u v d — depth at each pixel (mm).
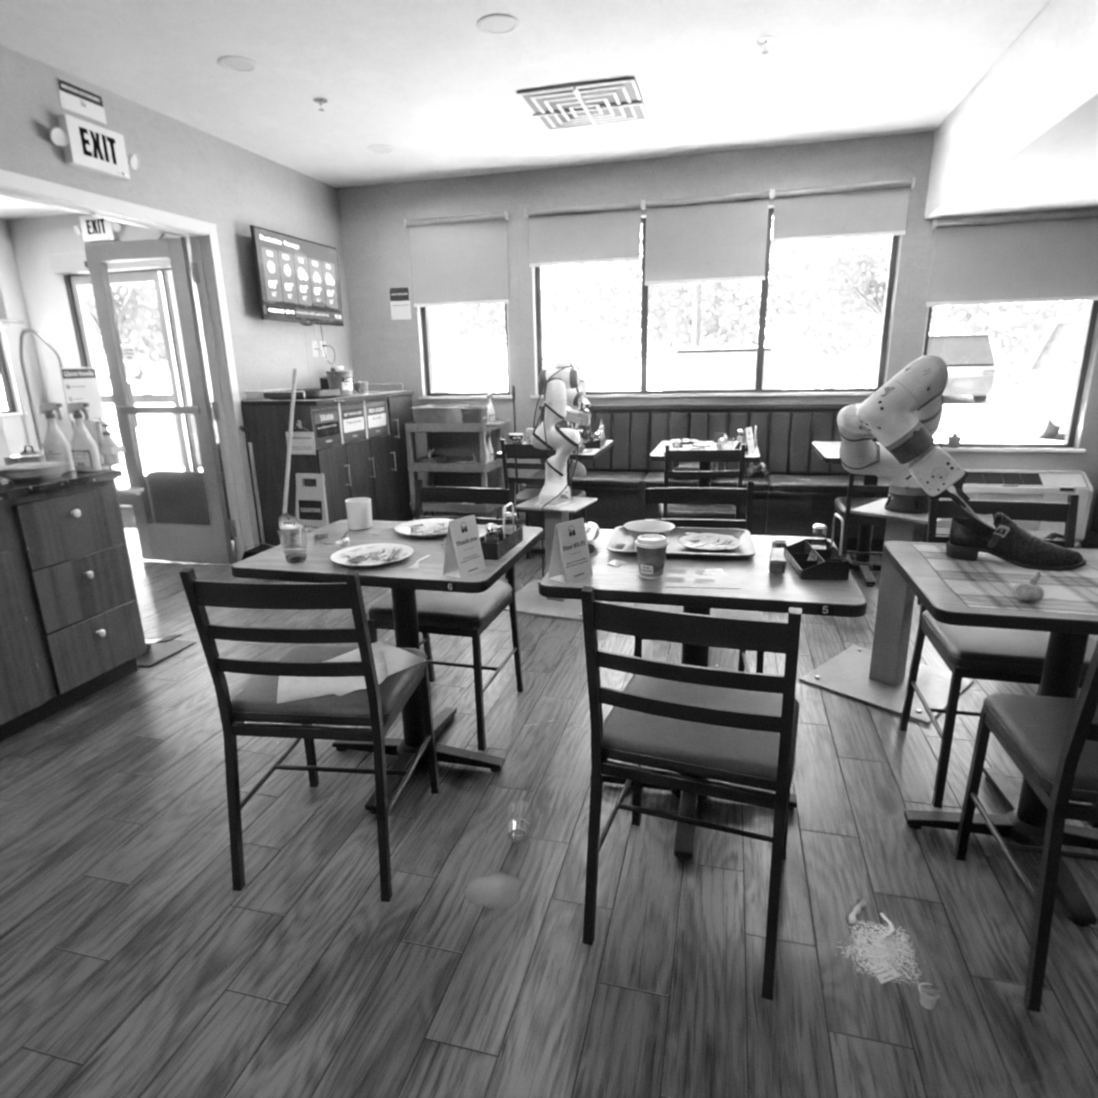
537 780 2156
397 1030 1358
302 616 3619
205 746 2394
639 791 1902
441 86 3404
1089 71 2371
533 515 5071
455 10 2676
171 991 1455
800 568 1696
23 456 2708
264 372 4583
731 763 1390
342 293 5445
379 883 1743
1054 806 1309
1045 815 1779
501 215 4998
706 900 1665
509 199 5006
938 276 4439
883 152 4355
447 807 2035
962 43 3066
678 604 1609
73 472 2701
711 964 1489
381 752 1631
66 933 1611
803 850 1826
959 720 2453
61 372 2813
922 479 1796
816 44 3040
